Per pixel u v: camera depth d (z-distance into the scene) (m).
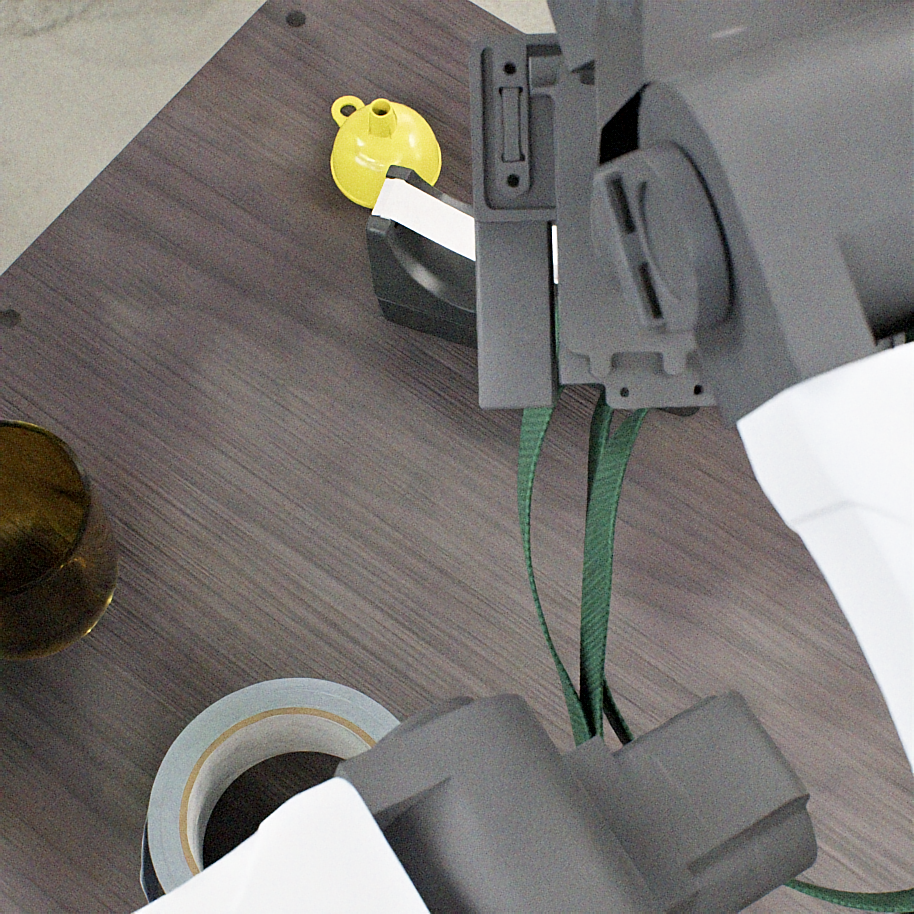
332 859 0.473
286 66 0.990
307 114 0.978
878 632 0.386
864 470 0.357
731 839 0.554
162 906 0.460
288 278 0.938
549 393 0.572
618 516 0.882
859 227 0.361
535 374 0.572
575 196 0.544
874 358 0.358
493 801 0.492
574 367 0.554
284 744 0.829
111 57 1.794
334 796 0.483
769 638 0.855
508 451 0.897
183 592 0.871
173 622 0.865
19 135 1.761
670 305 0.394
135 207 0.957
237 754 0.815
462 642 0.858
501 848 0.485
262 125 0.975
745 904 0.583
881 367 0.358
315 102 0.981
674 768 0.560
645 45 0.406
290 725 0.810
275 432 0.903
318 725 0.807
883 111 0.364
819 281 0.359
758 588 0.865
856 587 0.386
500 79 0.558
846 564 0.385
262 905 0.462
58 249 0.948
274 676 0.853
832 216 0.360
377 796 0.485
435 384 0.912
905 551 0.359
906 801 0.824
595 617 0.629
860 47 0.372
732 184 0.359
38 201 1.731
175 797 0.785
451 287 0.891
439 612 0.864
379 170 0.936
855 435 0.357
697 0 0.409
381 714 0.798
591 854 0.492
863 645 0.399
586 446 0.897
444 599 0.867
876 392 0.357
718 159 0.360
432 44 0.994
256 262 0.942
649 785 0.558
